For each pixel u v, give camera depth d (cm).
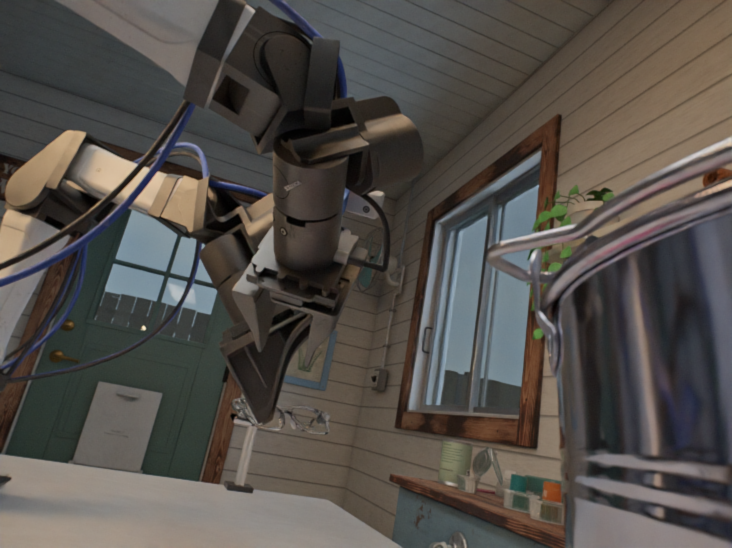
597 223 13.4
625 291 12.5
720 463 9.4
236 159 309.0
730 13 122.4
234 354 52.6
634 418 11.7
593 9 174.6
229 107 39.3
